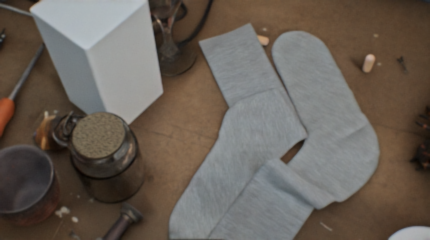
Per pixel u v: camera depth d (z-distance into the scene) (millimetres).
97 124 502
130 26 505
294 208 547
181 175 575
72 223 549
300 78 637
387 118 607
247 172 571
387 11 697
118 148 491
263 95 613
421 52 658
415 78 637
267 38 678
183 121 613
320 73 641
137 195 564
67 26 488
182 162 584
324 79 635
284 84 638
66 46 501
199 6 713
